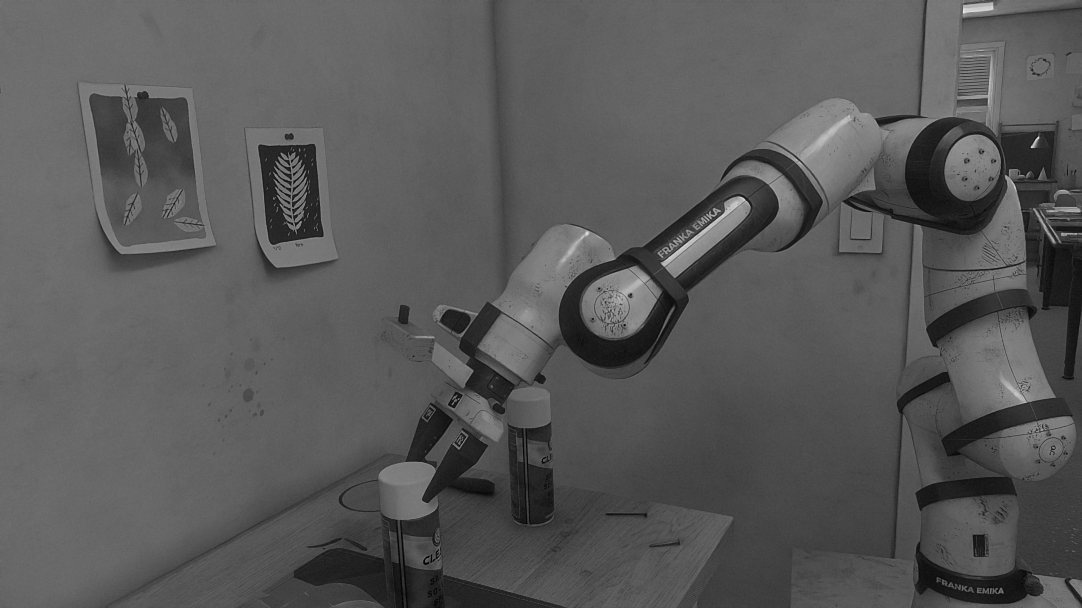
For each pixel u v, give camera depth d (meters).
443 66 1.507
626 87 1.545
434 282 1.527
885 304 1.402
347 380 1.331
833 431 1.487
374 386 1.393
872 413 1.448
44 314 0.890
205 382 1.083
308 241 1.228
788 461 1.539
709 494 1.630
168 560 1.051
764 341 1.515
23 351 0.872
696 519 1.142
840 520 1.514
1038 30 7.894
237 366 1.129
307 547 1.101
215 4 1.058
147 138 0.984
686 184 1.527
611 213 1.611
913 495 1.431
